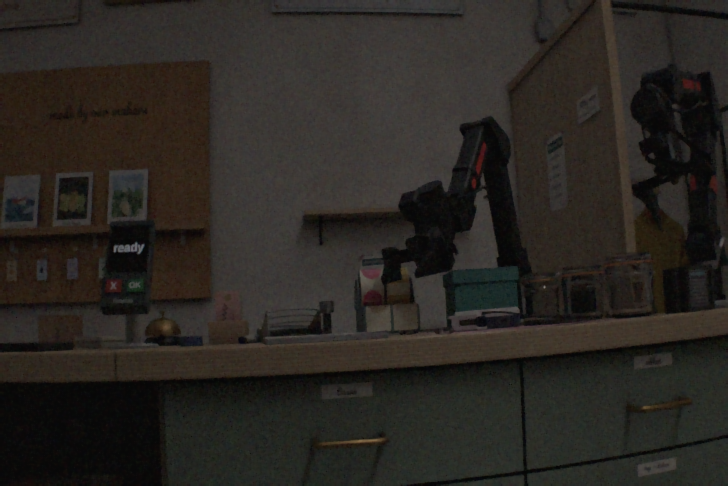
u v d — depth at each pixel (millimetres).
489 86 3595
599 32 2513
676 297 1097
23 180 3140
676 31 3715
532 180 3316
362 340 906
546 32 3634
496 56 3622
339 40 3510
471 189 1434
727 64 3242
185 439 885
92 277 3145
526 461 946
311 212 3204
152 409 1381
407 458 923
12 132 3165
